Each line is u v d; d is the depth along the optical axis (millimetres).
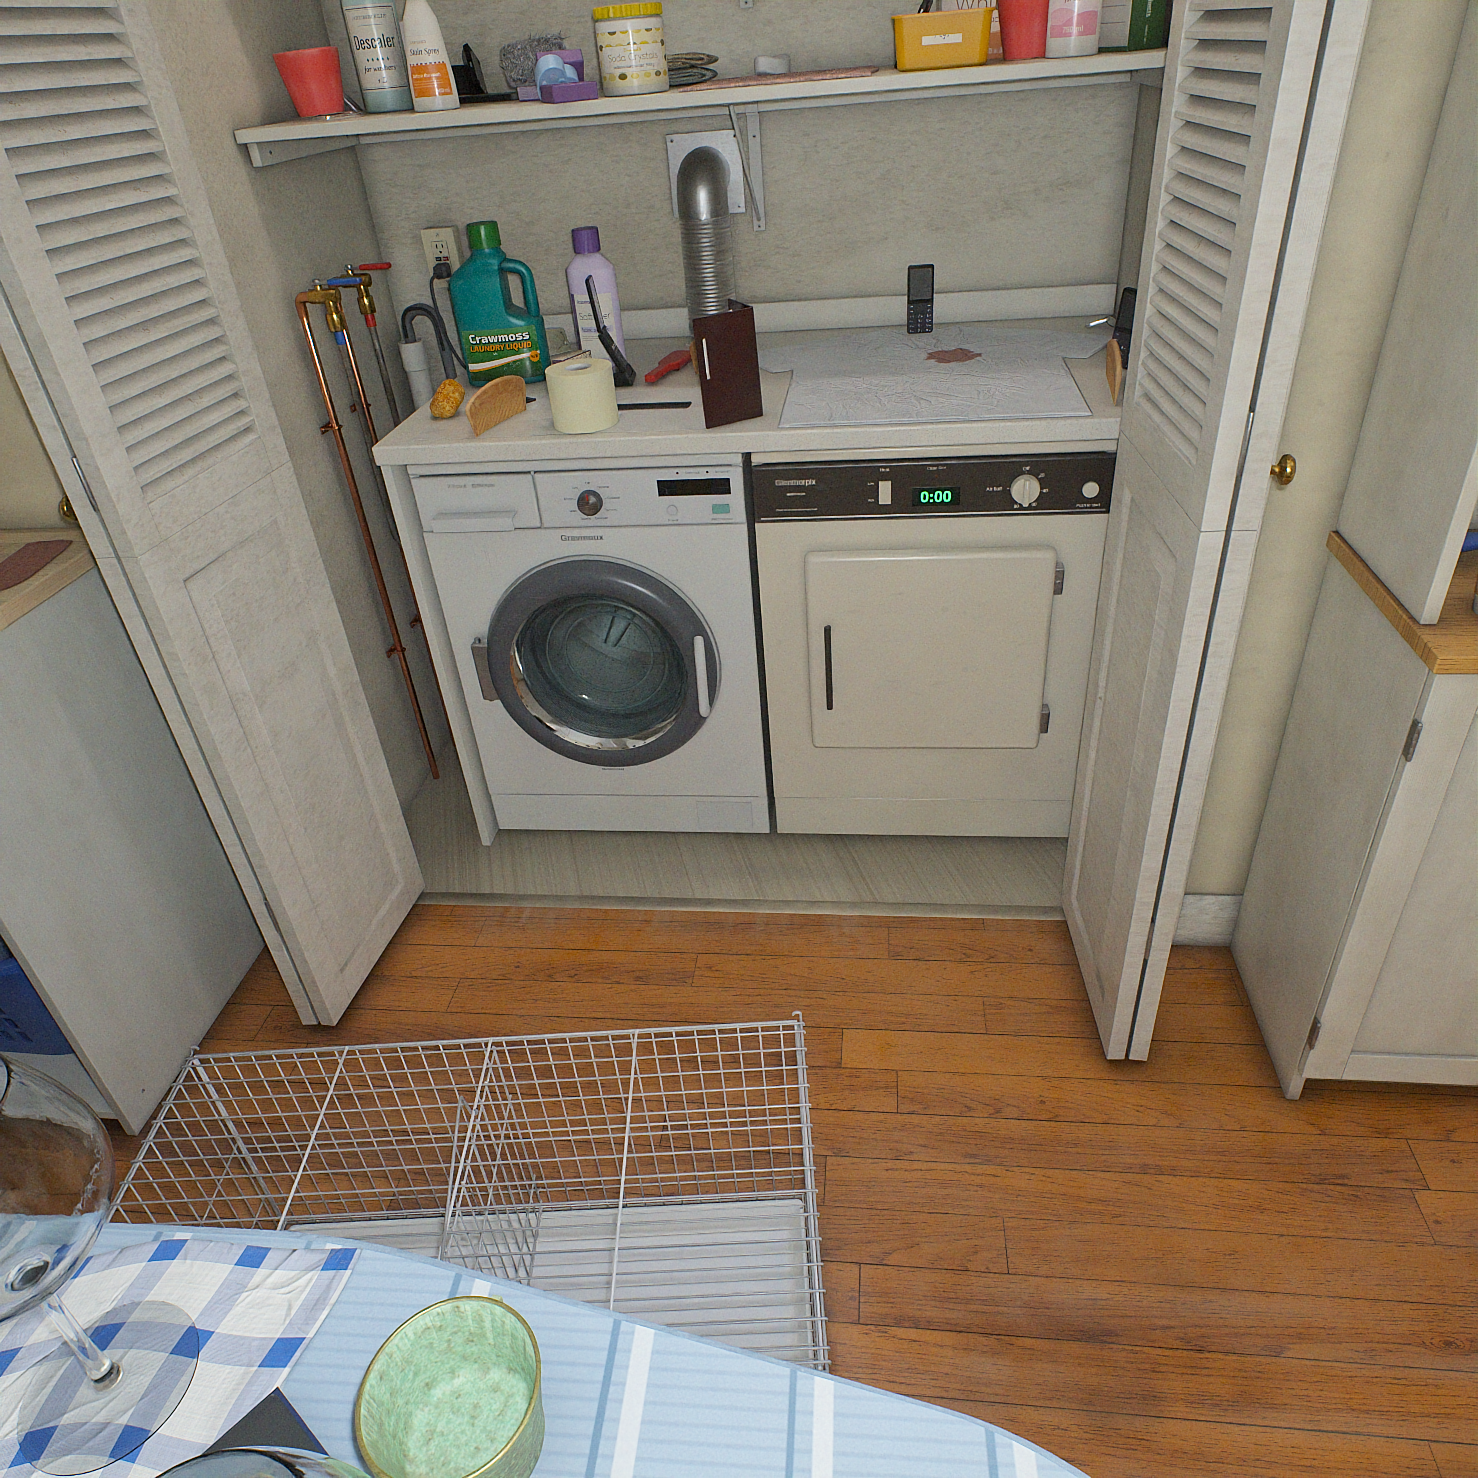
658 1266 1478
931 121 2047
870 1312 1410
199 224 1466
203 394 1504
